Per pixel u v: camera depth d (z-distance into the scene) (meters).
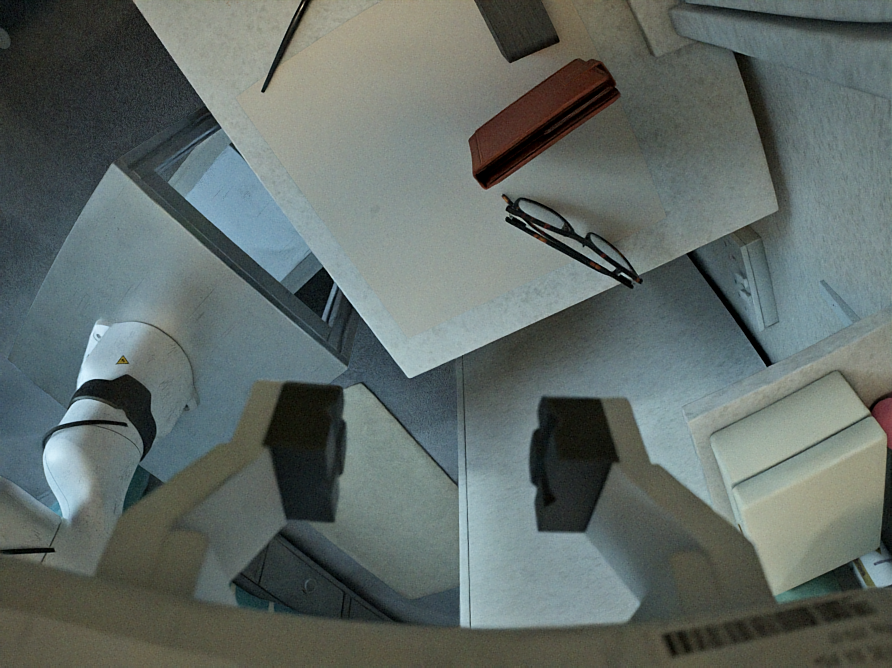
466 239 0.499
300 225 0.493
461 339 0.563
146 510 0.064
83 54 1.027
